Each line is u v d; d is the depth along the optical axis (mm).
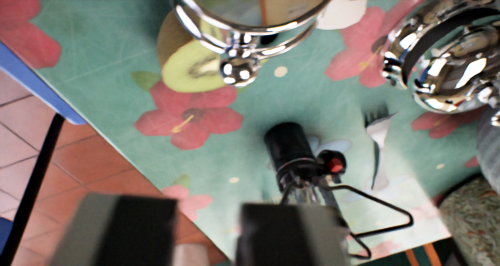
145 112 241
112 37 194
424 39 231
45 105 1166
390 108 297
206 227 388
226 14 116
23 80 534
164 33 167
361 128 310
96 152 1385
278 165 263
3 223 492
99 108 230
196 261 2101
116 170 1494
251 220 55
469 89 216
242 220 58
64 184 1489
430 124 328
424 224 527
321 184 256
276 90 252
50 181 1455
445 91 217
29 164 1355
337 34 226
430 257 1766
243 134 281
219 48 146
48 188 1486
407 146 349
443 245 2232
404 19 226
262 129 281
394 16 225
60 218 1668
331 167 271
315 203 244
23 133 1235
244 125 273
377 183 391
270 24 117
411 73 228
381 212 460
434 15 218
